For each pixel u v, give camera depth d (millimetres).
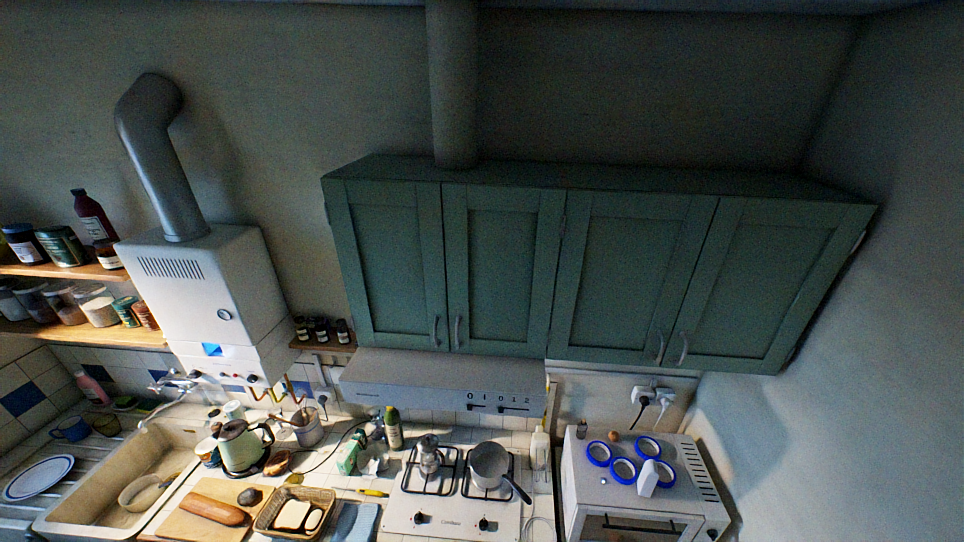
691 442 1403
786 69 914
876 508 755
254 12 938
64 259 1188
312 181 1165
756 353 1002
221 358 1309
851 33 867
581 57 934
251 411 1786
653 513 1169
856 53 866
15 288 1327
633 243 860
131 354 1655
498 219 855
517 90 984
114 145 1153
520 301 972
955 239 648
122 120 947
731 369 1029
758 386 1135
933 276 678
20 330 1358
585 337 1019
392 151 1096
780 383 1044
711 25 879
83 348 1660
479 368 1027
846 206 771
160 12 954
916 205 715
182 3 940
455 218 854
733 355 1012
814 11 818
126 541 1288
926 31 716
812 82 924
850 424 824
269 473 1479
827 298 905
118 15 965
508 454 1611
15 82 1076
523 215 845
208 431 1704
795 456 974
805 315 917
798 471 961
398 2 869
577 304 963
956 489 624
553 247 873
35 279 1474
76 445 1597
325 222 1238
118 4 952
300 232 1265
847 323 847
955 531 622
